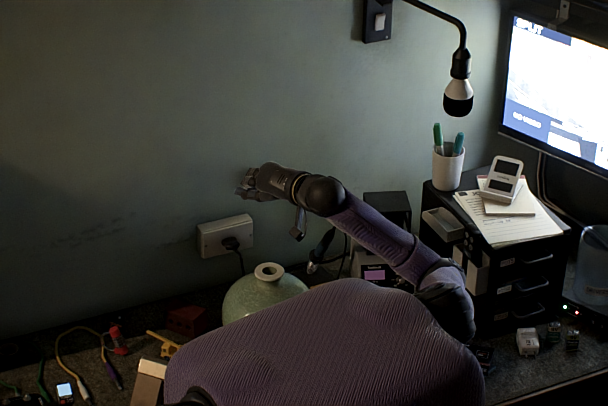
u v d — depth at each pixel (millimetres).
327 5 2804
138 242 2888
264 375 2015
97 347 2840
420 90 3025
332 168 3024
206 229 2918
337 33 2850
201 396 2005
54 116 2648
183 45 2699
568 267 3125
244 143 2883
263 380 2007
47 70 2592
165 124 2772
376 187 3109
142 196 2834
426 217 2908
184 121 2789
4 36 2517
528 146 3114
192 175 2865
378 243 2503
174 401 2111
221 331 2132
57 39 2569
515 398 2741
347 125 2982
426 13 2927
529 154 3274
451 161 2900
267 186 2550
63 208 2762
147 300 2976
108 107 2693
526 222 2845
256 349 2081
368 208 2493
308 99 2901
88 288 2889
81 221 2797
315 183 2457
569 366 2823
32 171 2687
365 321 2139
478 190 2947
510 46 3039
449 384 2040
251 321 2152
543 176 3320
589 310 2916
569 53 2937
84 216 2795
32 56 2563
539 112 3057
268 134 2900
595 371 2814
